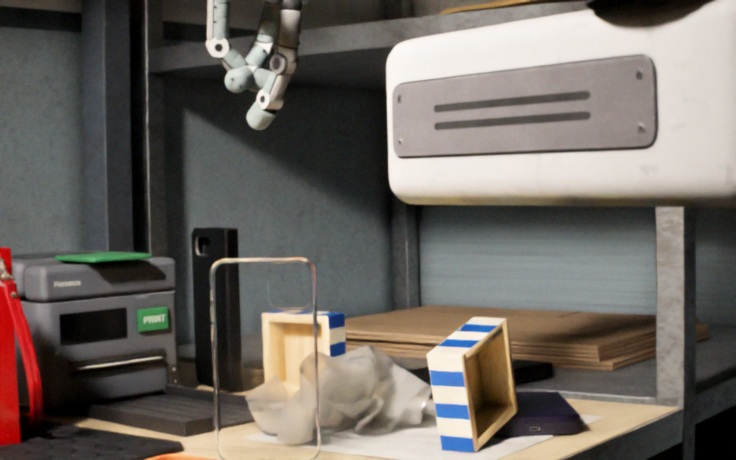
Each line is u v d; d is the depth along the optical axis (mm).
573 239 1888
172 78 1661
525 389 1266
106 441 1012
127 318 1214
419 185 595
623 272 1841
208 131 1717
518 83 528
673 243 1162
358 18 1982
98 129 1503
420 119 588
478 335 981
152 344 1238
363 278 1994
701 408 1201
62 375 1155
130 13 1599
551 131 512
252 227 1789
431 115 581
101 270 1191
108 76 1499
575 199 512
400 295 2030
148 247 1580
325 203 1919
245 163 1776
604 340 1403
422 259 2054
